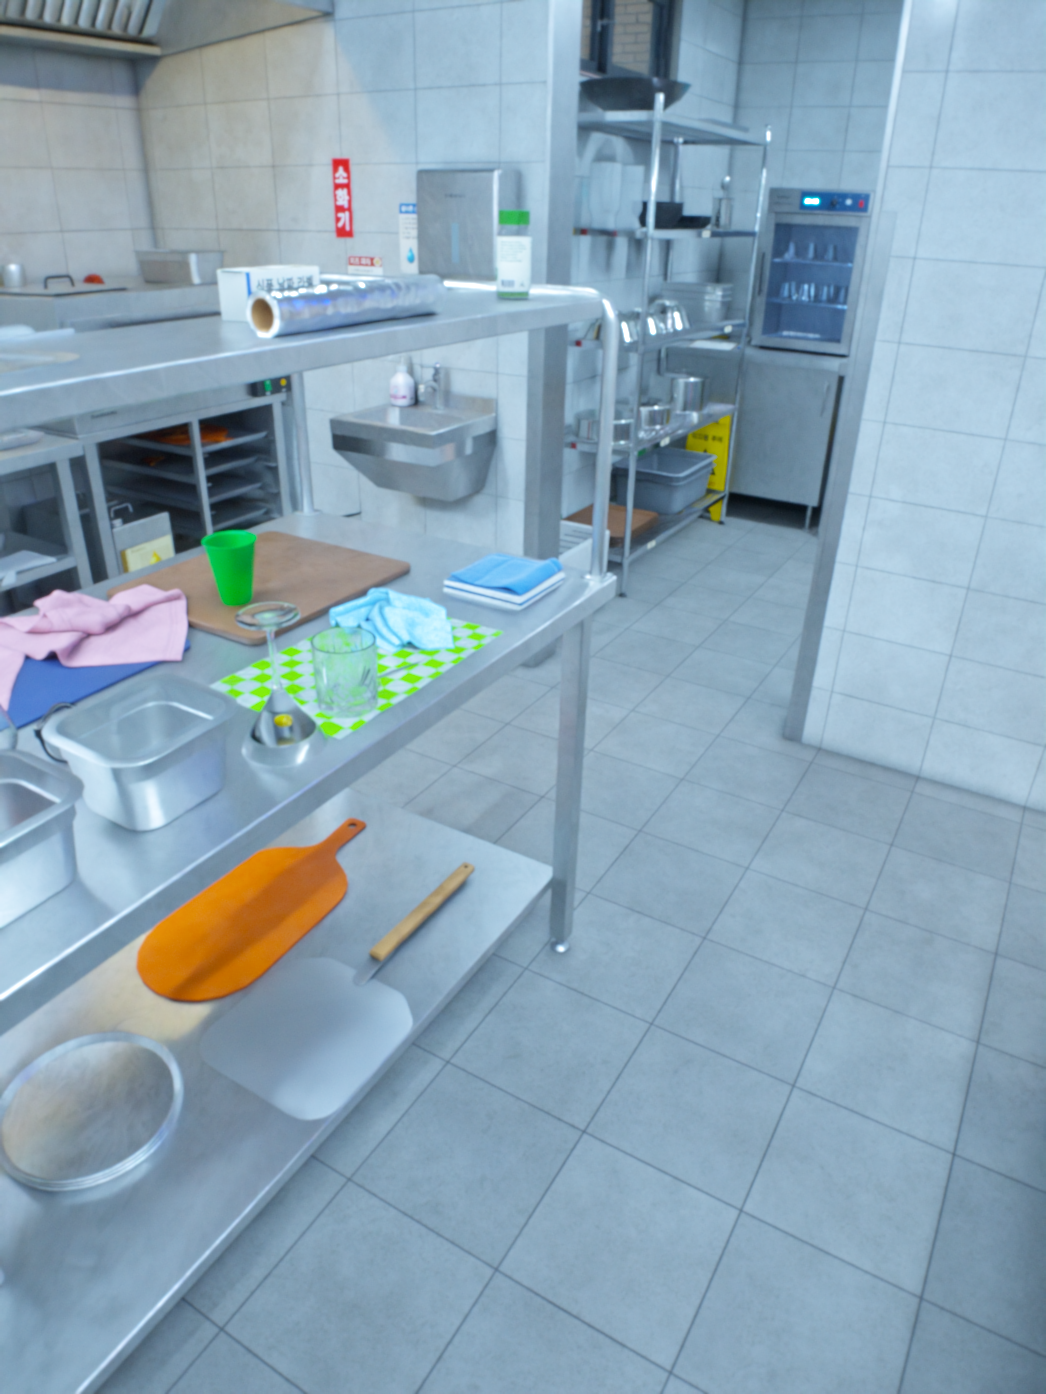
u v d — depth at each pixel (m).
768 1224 1.507
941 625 2.530
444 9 2.532
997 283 2.134
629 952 2.071
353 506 3.465
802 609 3.868
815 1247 1.471
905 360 2.307
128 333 0.975
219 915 1.843
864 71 4.340
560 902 1.996
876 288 2.273
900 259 2.220
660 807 2.574
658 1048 1.833
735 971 2.024
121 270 3.354
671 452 4.748
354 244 3.000
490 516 3.163
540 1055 1.813
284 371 0.912
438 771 2.714
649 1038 1.855
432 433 2.723
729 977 2.008
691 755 2.821
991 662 2.499
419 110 2.695
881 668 2.669
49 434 2.758
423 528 3.335
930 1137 1.654
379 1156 1.608
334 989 1.687
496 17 2.469
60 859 0.871
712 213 4.135
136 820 0.964
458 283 1.563
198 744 0.983
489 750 2.823
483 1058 1.803
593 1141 1.644
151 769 0.935
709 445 4.812
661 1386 1.285
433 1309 1.377
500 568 1.624
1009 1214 1.519
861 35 4.283
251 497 3.728
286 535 1.801
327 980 1.706
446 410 3.021
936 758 2.690
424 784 2.652
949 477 2.366
